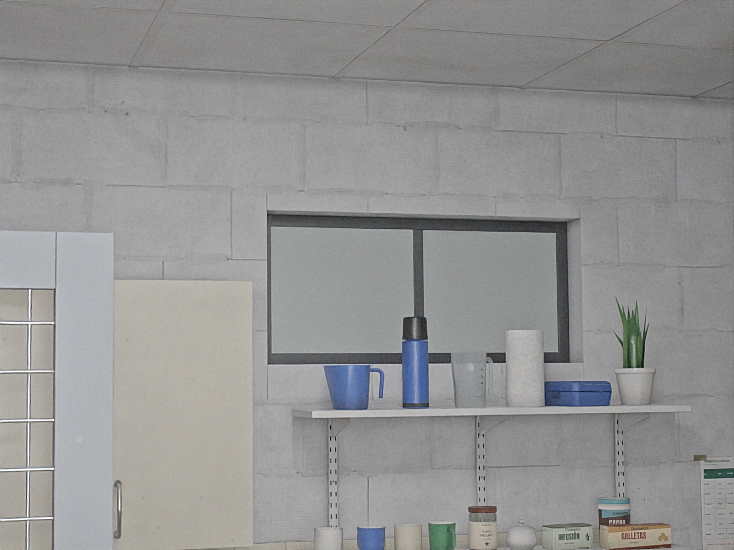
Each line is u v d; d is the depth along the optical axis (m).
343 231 4.181
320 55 3.807
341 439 4.015
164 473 3.543
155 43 3.657
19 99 3.828
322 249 4.158
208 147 3.969
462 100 4.205
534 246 4.356
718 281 4.407
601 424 4.254
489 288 4.302
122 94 3.911
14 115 3.820
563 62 3.919
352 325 4.167
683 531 4.305
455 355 4.240
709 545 4.325
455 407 4.048
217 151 3.976
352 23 3.470
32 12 3.338
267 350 4.074
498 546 4.121
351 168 4.087
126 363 3.537
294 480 3.966
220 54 3.783
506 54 3.814
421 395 3.930
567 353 4.347
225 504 3.581
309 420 3.992
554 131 4.284
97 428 1.421
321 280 4.150
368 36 3.602
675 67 3.993
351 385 3.849
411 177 4.138
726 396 4.383
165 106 3.943
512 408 3.914
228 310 3.622
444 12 3.373
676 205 4.385
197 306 3.600
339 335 4.153
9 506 3.428
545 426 4.200
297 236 4.139
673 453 4.316
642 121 4.373
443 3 3.293
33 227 3.812
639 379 4.099
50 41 3.621
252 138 4.008
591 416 4.246
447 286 4.263
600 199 4.309
